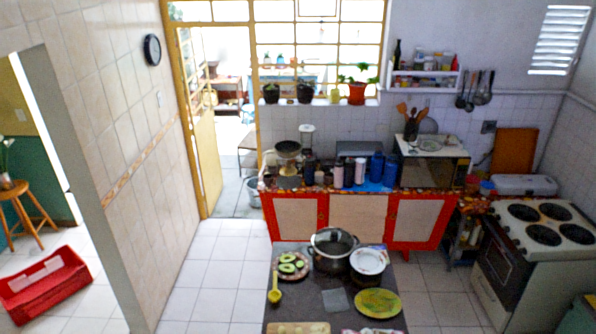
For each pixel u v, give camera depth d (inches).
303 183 109.81
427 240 116.46
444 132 116.84
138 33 91.46
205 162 140.27
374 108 113.25
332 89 114.78
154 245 102.37
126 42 85.50
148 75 97.60
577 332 85.36
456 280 117.94
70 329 102.76
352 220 111.76
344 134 118.26
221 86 243.97
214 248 131.80
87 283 116.57
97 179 74.40
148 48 94.50
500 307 98.06
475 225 113.02
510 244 92.81
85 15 69.42
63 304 110.27
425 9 98.10
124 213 85.55
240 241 134.97
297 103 114.31
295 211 111.92
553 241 84.82
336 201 108.16
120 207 83.70
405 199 108.16
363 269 72.49
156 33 102.23
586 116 100.24
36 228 141.44
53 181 131.53
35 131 120.83
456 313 107.01
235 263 125.39
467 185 109.76
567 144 108.02
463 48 103.17
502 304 96.61
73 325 103.91
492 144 118.59
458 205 109.39
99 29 74.28
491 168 118.44
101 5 74.85
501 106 111.63
